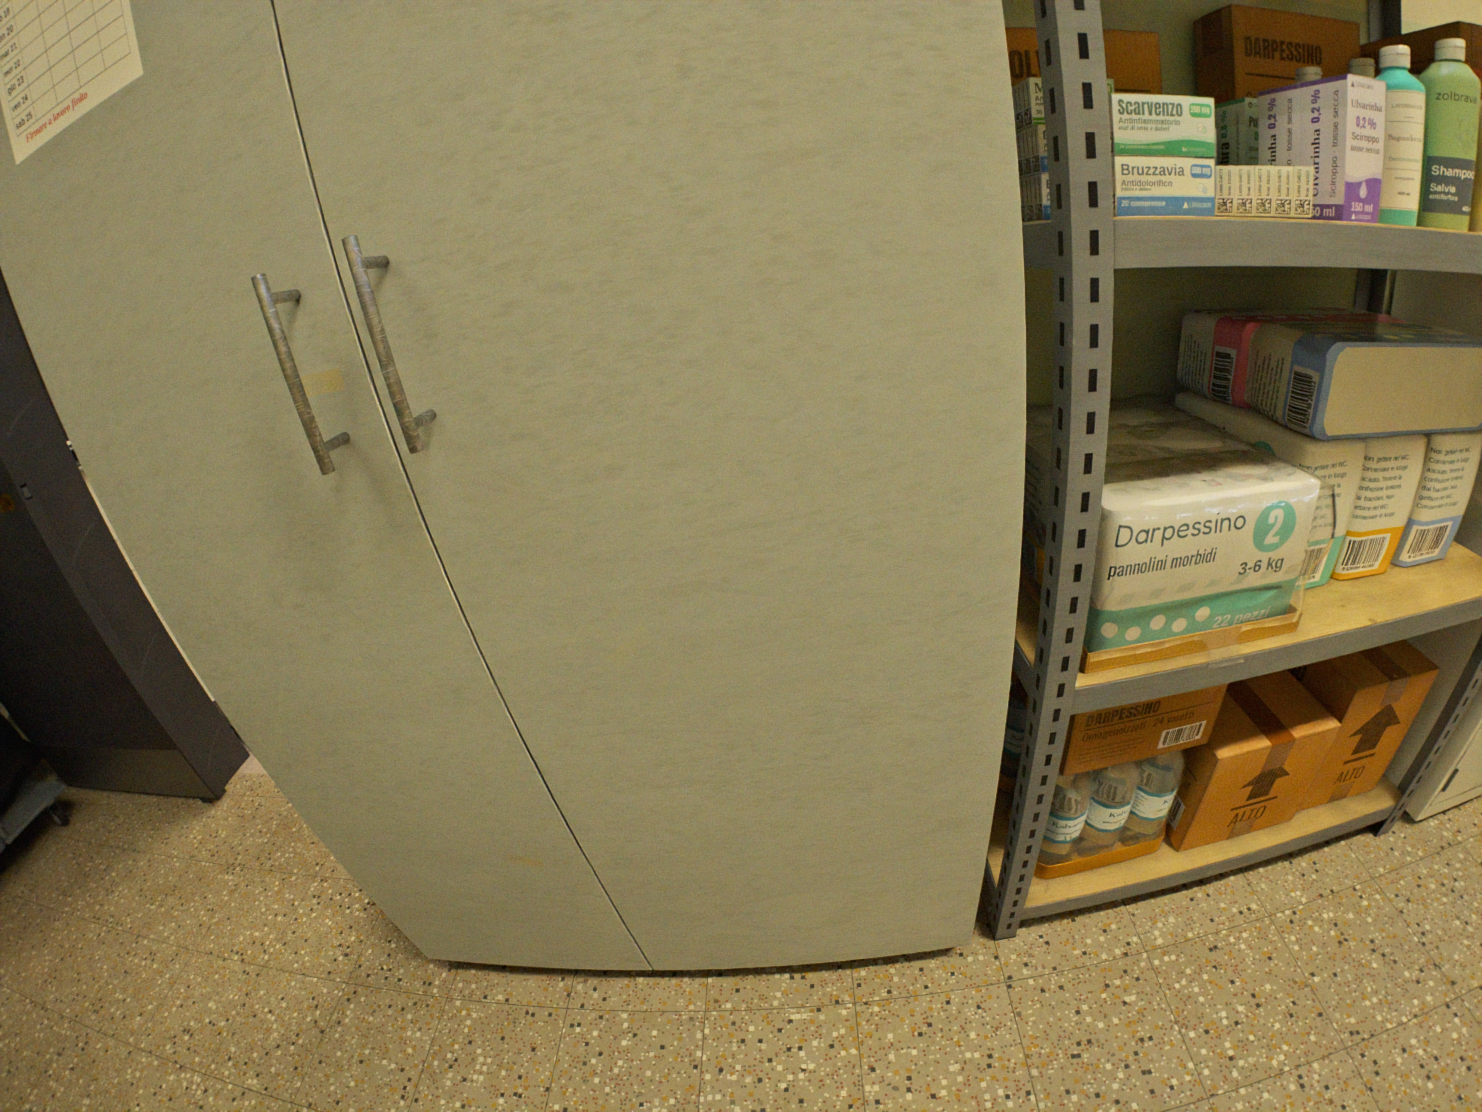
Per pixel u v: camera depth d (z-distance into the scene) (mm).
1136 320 834
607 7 318
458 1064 802
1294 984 667
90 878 1156
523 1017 879
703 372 441
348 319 418
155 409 449
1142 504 549
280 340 385
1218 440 661
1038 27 357
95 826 1343
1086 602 565
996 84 337
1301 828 807
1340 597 639
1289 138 438
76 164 334
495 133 358
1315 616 622
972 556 510
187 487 488
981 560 512
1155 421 760
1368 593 630
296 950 1000
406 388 447
